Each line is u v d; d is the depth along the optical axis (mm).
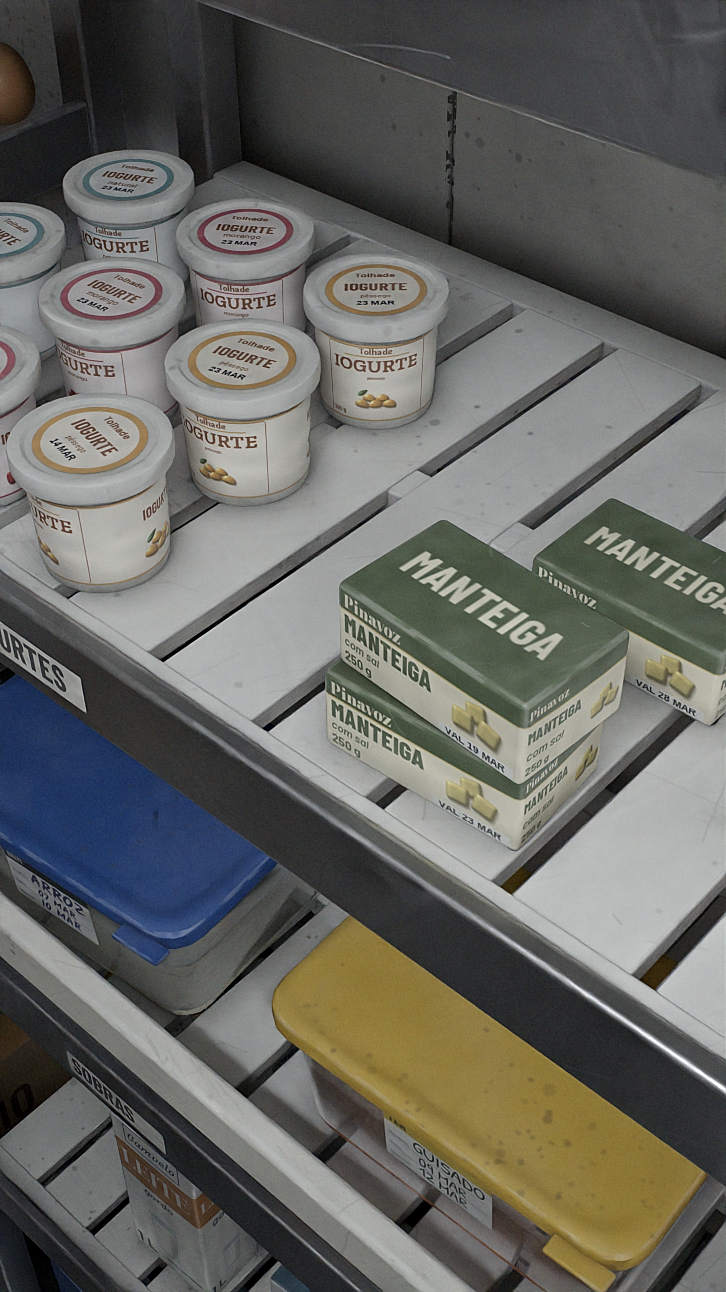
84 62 1075
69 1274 1311
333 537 769
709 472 792
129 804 988
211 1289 1257
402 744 615
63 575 722
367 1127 898
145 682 656
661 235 881
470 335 900
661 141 339
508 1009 578
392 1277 737
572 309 911
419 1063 846
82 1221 1324
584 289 940
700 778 636
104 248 892
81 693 693
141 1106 941
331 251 980
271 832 636
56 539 707
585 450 807
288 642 700
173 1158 950
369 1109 883
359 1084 838
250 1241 1276
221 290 838
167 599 723
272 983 1021
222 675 685
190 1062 810
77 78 1088
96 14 1064
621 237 901
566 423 826
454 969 590
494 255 976
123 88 1143
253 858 951
